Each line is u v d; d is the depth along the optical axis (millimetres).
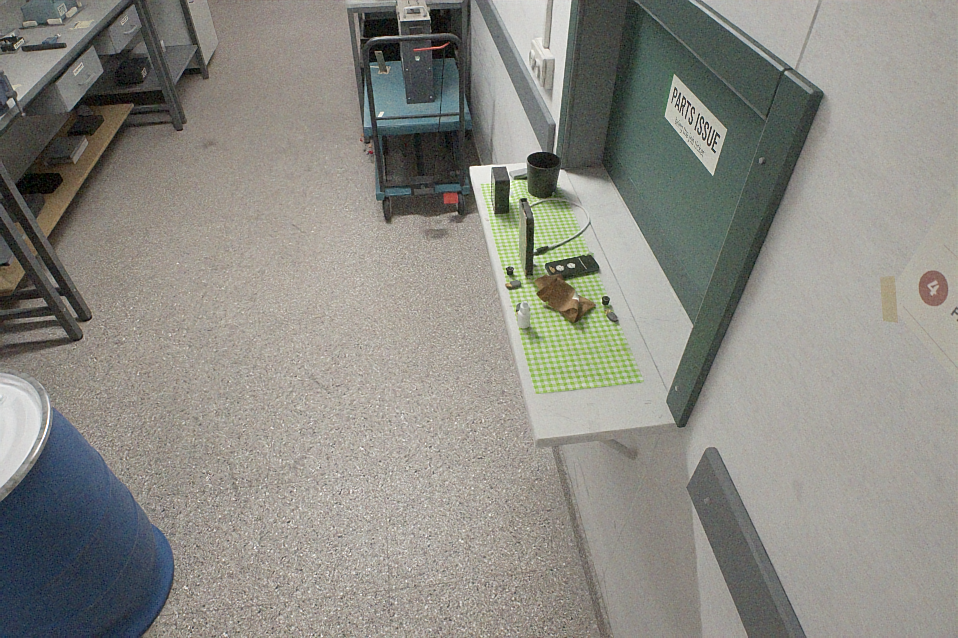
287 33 5111
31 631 1333
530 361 1103
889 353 536
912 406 513
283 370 2321
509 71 2166
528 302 1219
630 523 1330
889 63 501
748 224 725
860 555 594
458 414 2171
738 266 758
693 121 1090
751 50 679
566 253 1337
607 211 1459
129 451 2047
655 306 1212
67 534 1277
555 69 1607
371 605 1682
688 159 1126
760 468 775
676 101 1149
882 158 522
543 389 1056
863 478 583
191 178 3362
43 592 1276
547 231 1397
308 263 2800
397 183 3310
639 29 1288
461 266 2783
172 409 2181
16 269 2463
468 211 3110
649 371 1087
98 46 2907
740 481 830
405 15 2564
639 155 1363
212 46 4612
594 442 1570
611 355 1114
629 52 1350
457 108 2803
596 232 1396
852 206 566
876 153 528
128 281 2709
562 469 1922
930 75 460
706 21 772
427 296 2633
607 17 1329
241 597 1693
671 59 1152
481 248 2882
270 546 1806
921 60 467
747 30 708
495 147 2802
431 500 1922
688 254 1166
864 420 575
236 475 1984
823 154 600
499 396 2231
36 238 2200
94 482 1371
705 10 774
